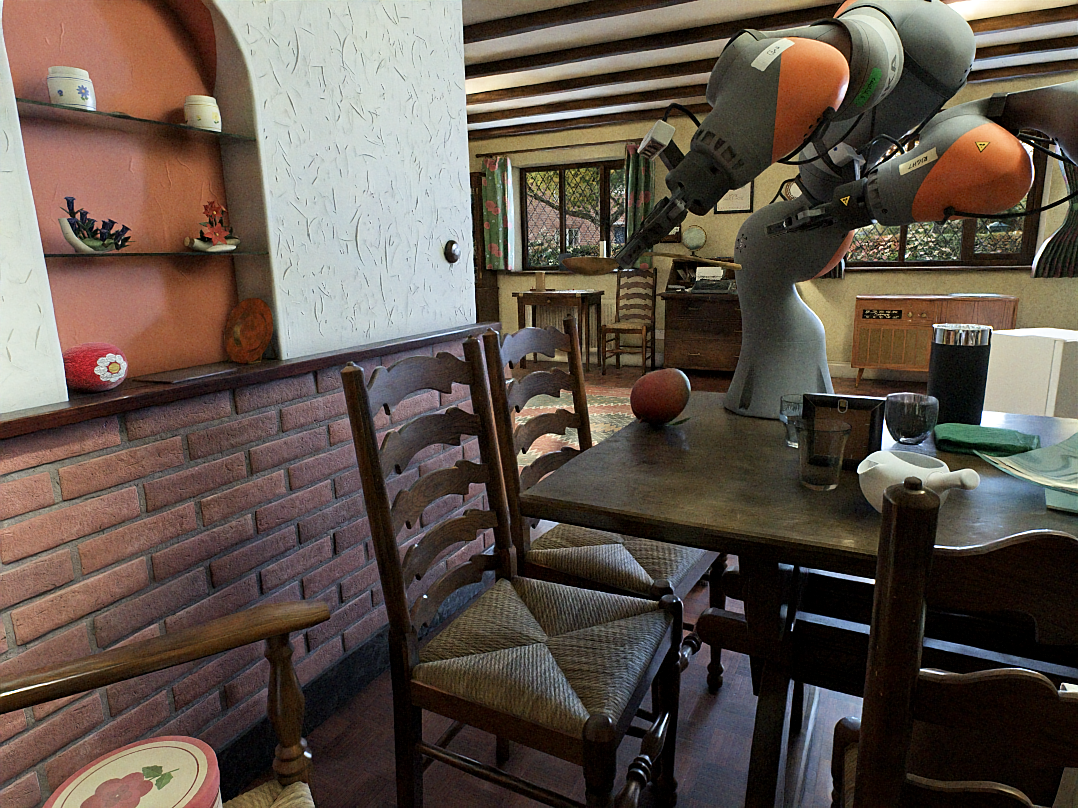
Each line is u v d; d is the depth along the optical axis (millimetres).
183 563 1277
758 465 1111
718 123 857
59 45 1153
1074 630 429
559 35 3719
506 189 6745
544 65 4069
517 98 4912
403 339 1797
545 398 5220
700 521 888
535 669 1092
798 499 957
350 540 1689
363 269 1693
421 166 1868
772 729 1117
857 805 558
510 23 3414
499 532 1385
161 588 1242
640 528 915
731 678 1780
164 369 1366
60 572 1083
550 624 1236
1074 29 3826
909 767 634
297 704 859
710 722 1616
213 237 1353
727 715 1639
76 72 1099
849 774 868
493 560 1378
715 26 3590
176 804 625
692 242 5913
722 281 5424
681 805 1377
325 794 1427
